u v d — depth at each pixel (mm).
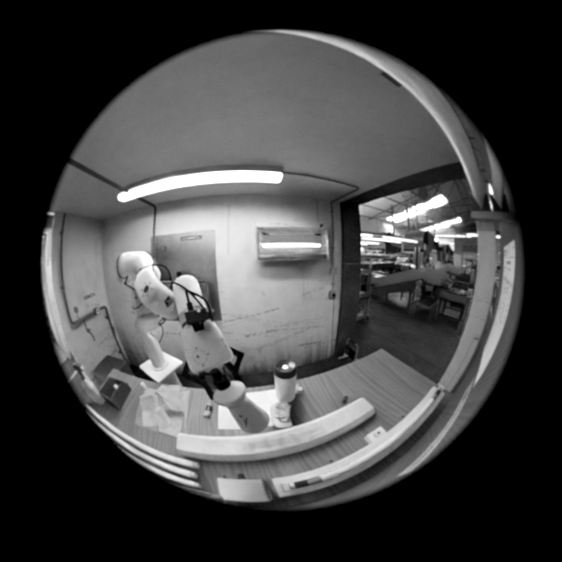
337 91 218
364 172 807
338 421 285
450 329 1517
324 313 1672
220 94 220
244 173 789
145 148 338
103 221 833
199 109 264
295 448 206
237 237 1342
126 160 327
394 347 1713
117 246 969
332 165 787
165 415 230
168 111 201
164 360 569
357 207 1578
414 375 399
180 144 437
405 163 549
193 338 258
